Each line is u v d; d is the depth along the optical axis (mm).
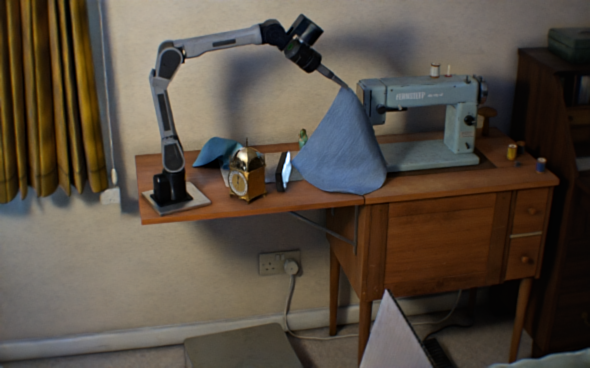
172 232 2678
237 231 2729
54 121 2326
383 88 2320
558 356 1121
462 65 2651
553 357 1124
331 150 2308
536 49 2636
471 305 2992
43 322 2715
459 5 2559
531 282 2535
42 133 2242
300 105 2587
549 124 2502
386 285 2391
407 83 2346
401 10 2525
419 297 3005
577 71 2437
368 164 2289
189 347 2639
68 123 2300
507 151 2550
